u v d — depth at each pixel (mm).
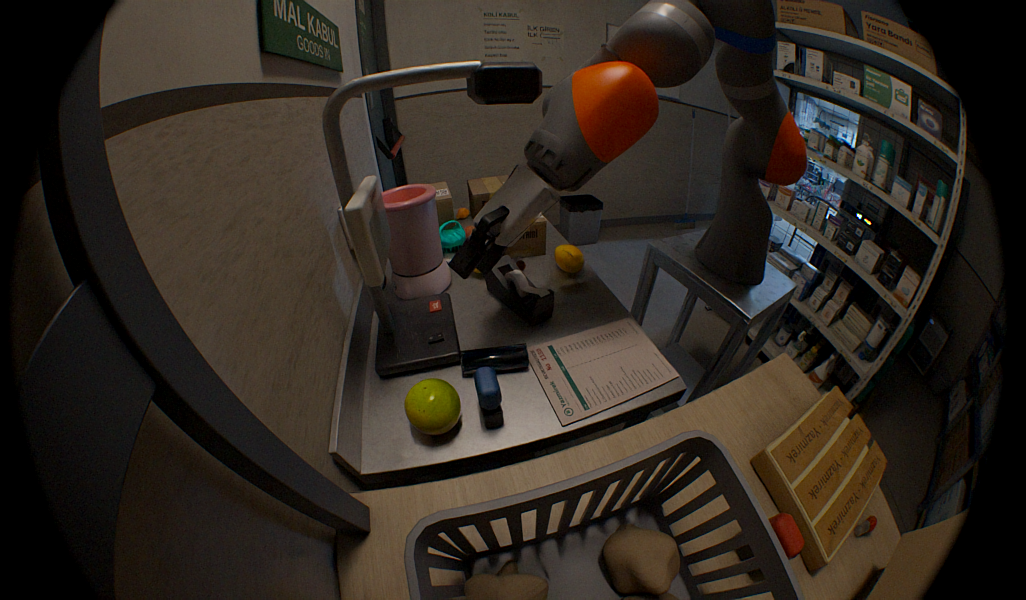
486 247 368
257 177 218
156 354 68
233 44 124
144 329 62
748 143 500
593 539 226
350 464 308
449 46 1450
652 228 2675
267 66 197
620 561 180
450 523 152
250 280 208
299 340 288
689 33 245
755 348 850
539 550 223
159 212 95
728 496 150
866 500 132
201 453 110
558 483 161
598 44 1595
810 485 184
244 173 195
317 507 169
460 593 164
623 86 283
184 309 122
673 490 209
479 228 342
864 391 814
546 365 454
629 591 171
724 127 2189
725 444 282
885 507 119
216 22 85
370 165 776
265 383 207
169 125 85
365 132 728
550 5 1355
